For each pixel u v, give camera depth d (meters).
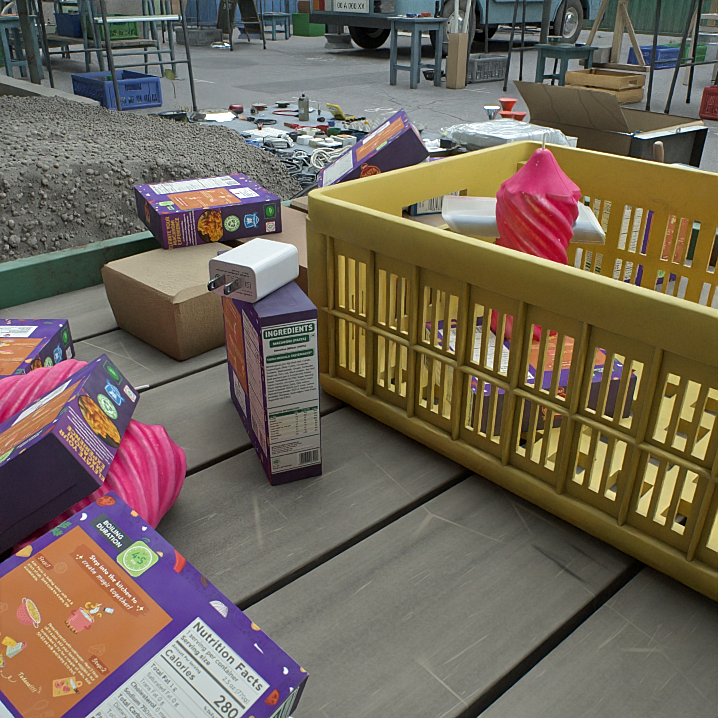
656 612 0.401
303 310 0.449
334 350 0.579
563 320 0.416
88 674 0.283
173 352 0.658
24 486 0.350
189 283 0.656
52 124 2.085
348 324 0.558
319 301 0.564
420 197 0.624
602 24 9.833
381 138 0.822
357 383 0.574
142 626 0.302
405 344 0.510
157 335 0.669
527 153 0.715
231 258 0.459
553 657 0.374
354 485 0.501
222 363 0.666
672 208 0.633
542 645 0.385
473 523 0.467
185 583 0.320
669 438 0.392
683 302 0.360
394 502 0.485
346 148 2.944
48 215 1.620
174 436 0.553
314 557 0.440
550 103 2.324
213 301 0.659
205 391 0.614
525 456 0.472
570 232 0.556
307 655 0.375
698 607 0.404
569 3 7.823
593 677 0.363
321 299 0.563
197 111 3.899
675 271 0.650
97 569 0.315
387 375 0.545
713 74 5.634
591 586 0.419
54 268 0.789
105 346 0.687
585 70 4.713
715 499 0.384
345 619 0.396
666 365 0.379
